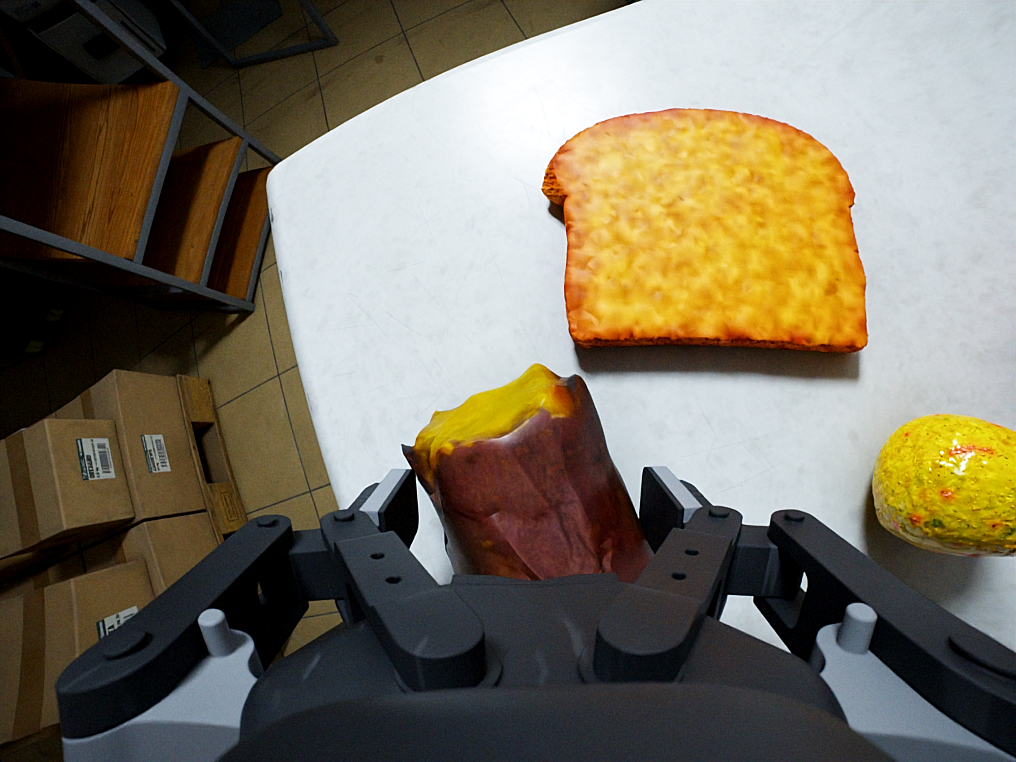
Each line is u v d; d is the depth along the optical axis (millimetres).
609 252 168
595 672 56
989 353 144
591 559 124
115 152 812
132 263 792
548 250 186
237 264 1189
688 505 113
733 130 159
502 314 188
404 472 142
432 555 188
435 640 53
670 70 180
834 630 66
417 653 51
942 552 119
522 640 65
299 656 58
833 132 163
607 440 176
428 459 153
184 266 1003
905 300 153
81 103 845
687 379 172
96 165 822
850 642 59
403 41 1216
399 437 194
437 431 151
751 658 55
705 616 68
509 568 125
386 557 79
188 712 51
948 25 157
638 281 164
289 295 213
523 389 146
